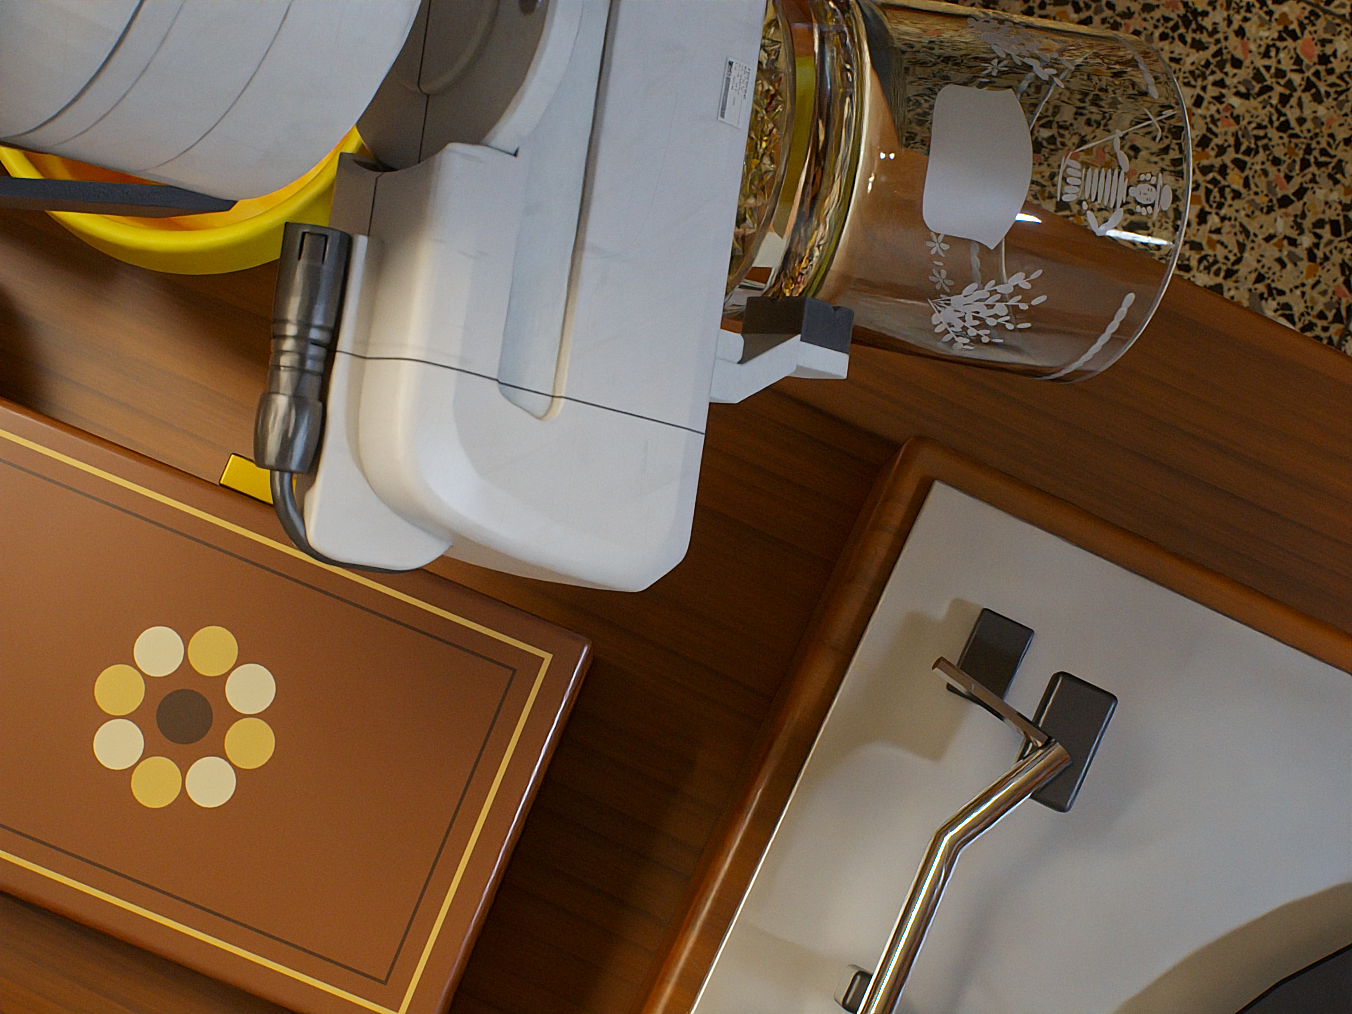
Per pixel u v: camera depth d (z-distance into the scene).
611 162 0.463
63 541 0.605
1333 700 0.606
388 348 0.441
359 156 0.467
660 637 0.680
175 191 0.427
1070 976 0.596
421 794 0.601
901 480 0.612
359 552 0.446
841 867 0.597
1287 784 0.603
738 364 0.499
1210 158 1.576
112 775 0.599
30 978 0.664
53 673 0.601
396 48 0.403
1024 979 0.596
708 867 0.604
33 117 0.389
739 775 0.654
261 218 0.592
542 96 0.440
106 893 0.596
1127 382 0.692
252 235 0.591
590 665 0.659
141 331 0.685
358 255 0.442
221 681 0.602
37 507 0.606
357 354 0.443
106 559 0.605
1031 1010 0.595
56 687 0.601
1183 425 0.691
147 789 0.599
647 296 0.471
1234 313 0.695
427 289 0.437
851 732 0.601
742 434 0.687
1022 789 0.567
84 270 0.686
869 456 0.687
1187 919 0.599
